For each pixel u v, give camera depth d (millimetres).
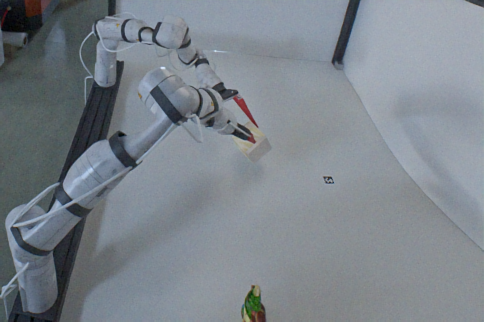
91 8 4417
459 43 1140
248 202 1219
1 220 1941
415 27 1341
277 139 1494
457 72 1140
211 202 1223
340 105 1685
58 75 3173
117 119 1584
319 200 1209
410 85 1335
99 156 727
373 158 1373
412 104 1312
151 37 1293
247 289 948
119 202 1221
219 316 893
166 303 916
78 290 944
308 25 1969
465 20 1129
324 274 991
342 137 1490
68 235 1064
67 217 722
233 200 1229
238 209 1195
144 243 1085
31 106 2808
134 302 918
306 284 966
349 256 1038
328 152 1417
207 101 928
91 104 1607
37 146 2450
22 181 2192
